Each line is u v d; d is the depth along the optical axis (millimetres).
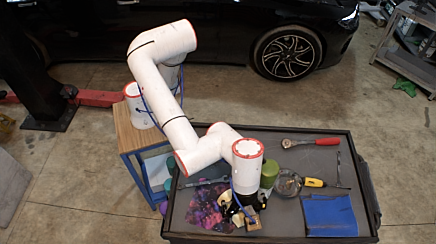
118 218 1712
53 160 1993
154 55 779
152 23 2196
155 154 2076
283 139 1010
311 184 886
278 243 759
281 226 809
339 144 1029
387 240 1624
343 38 2281
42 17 2137
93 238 1606
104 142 2135
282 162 971
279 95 2556
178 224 807
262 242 759
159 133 1246
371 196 934
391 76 2841
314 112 2418
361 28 3576
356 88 2669
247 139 660
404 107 2503
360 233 787
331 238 764
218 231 795
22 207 1707
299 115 2388
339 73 2826
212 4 2055
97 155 2047
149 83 722
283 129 1055
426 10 2397
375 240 754
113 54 2510
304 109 2440
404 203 1805
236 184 671
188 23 819
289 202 865
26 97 2001
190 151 659
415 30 3352
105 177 1919
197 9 2087
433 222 1694
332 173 940
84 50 2475
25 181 1796
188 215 827
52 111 2159
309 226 792
